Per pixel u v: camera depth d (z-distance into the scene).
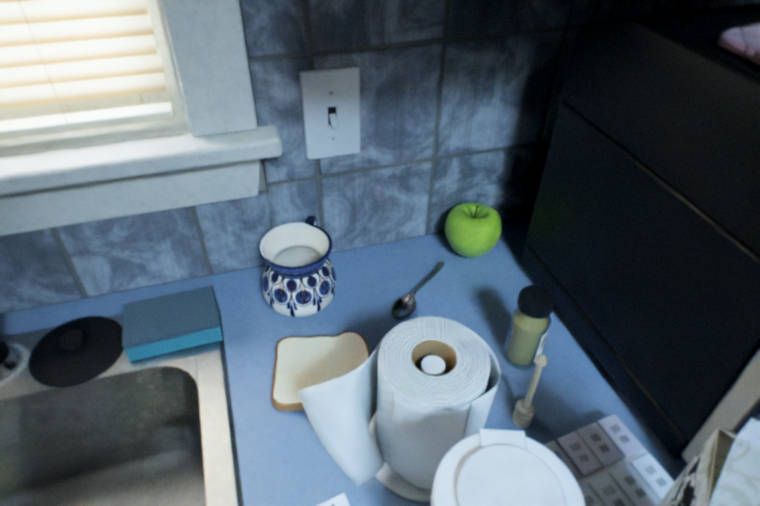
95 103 0.646
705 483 0.343
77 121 0.606
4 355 0.637
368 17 0.608
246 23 0.575
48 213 0.640
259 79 0.618
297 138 0.678
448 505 0.338
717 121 0.437
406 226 0.825
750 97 0.407
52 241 0.671
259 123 0.651
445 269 0.796
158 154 0.605
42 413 0.649
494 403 0.628
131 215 0.681
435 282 0.775
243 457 0.574
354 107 0.667
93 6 0.548
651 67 0.491
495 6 0.643
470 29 0.652
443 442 0.488
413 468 0.520
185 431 0.738
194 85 0.593
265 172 0.696
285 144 0.679
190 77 0.587
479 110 0.730
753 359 0.447
